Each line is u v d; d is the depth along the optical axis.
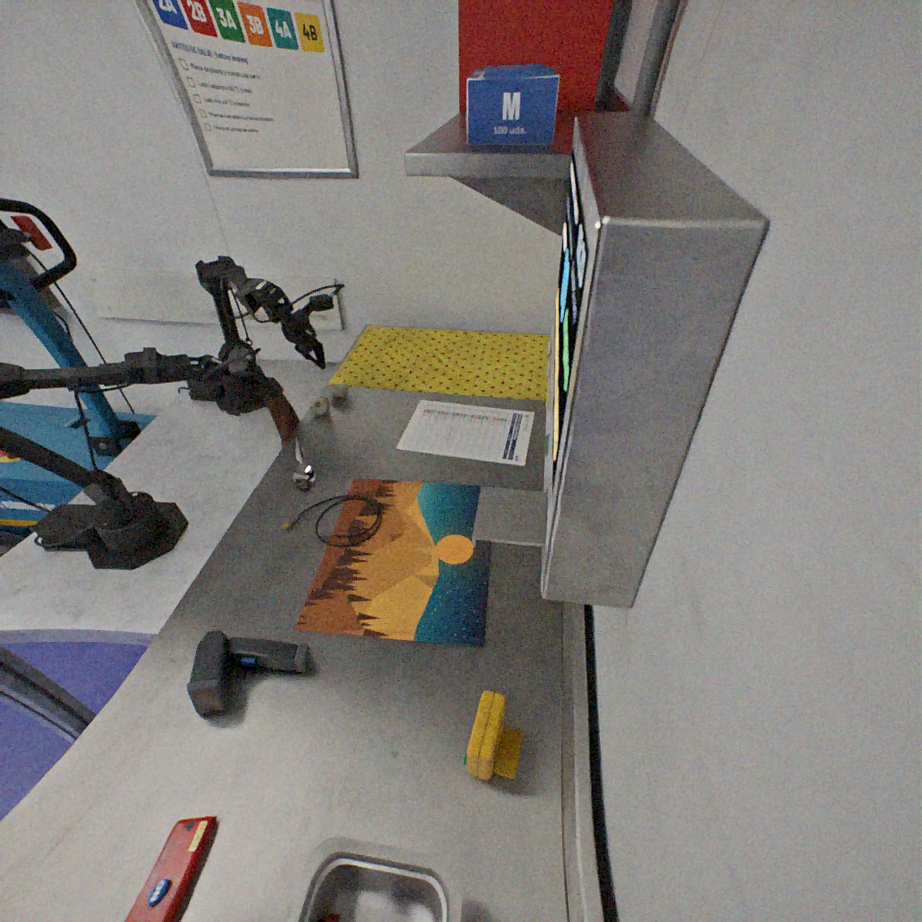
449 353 1.509
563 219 0.808
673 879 0.344
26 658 1.772
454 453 1.138
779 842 0.229
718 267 0.285
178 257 1.717
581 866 0.491
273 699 0.718
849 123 0.230
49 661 1.754
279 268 1.686
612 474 0.392
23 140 1.595
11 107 1.554
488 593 0.851
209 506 1.245
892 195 0.195
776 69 0.309
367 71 1.309
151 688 0.734
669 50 0.589
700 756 0.298
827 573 0.195
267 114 1.402
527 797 0.618
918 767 0.167
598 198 0.316
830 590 0.192
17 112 1.557
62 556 1.130
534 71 0.677
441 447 1.156
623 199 0.308
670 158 0.407
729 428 0.299
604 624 0.631
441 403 1.298
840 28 0.263
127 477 1.334
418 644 0.781
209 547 1.143
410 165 0.705
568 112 1.037
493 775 0.638
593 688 0.664
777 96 0.298
